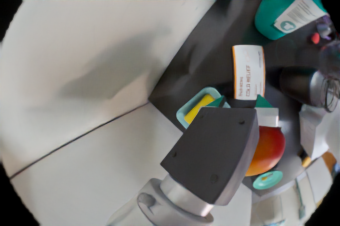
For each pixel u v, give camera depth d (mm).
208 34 184
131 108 268
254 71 151
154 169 189
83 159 124
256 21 117
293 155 145
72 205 56
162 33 144
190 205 53
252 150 80
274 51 132
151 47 153
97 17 58
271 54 137
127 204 62
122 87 172
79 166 111
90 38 68
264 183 190
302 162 112
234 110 95
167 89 267
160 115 323
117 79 146
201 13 165
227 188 52
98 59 94
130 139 211
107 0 51
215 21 168
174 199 58
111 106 183
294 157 142
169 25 139
